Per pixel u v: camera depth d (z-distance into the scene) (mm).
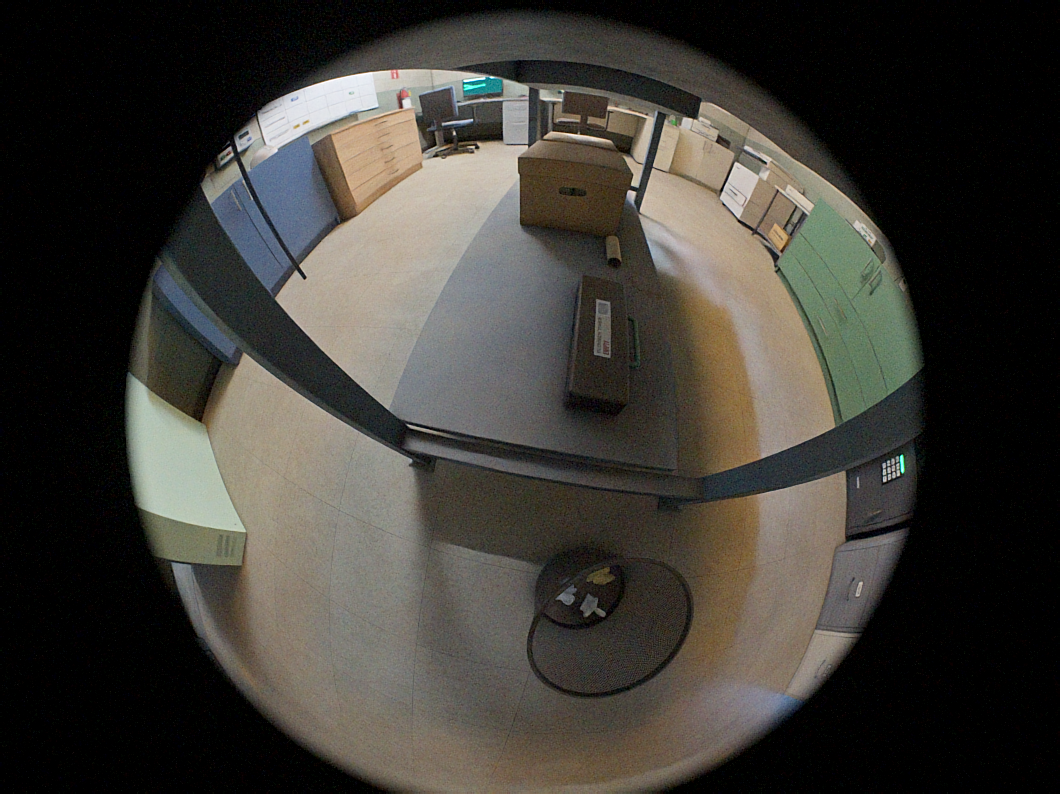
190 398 514
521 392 466
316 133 547
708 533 545
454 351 497
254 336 121
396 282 869
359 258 969
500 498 593
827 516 493
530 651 239
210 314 71
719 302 873
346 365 728
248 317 109
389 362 728
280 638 328
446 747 242
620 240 666
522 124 1605
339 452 621
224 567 371
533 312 535
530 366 485
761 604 421
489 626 472
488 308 539
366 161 953
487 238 650
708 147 1220
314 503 560
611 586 507
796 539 490
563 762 214
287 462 598
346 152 731
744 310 874
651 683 371
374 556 523
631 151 1966
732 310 863
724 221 1354
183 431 368
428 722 301
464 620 476
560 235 660
